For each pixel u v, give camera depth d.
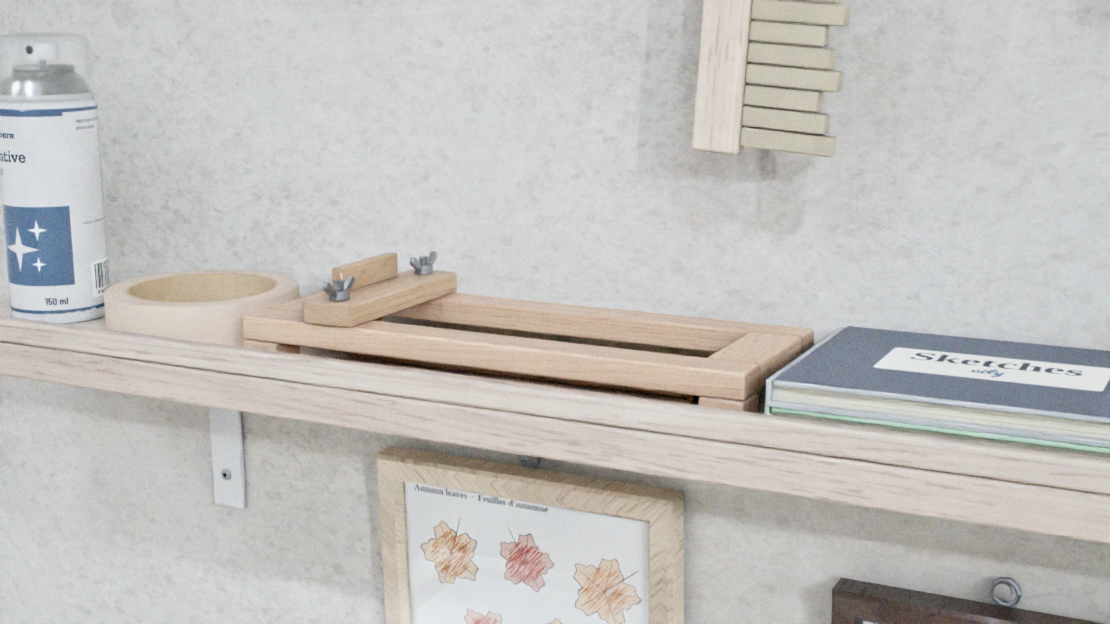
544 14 0.725
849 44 0.660
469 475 0.771
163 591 0.916
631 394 0.657
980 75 0.637
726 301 0.710
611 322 0.698
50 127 0.779
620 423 0.606
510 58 0.738
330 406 0.672
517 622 0.788
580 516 0.755
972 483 0.544
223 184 0.835
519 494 0.759
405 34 0.763
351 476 0.833
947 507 0.550
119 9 0.845
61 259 0.794
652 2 0.698
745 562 0.732
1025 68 0.628
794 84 0.630
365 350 0.677
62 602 0.959
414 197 0.779
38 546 0.960
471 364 0.652
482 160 0.756
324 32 0.785
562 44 0.724
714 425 0.587
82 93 0.789
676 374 0.608
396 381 0.652
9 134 0.781
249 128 0.819
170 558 0.908
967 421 0.555
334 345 0.684
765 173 0.689
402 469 0.790
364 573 0.842
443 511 0.794
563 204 0.740
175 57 0.833
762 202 0.692
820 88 0.625
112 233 0.880
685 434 0.594
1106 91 0.615
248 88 0.814
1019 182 0.638
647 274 0.726
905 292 0.670
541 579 0.773
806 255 0.688
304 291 0.823
